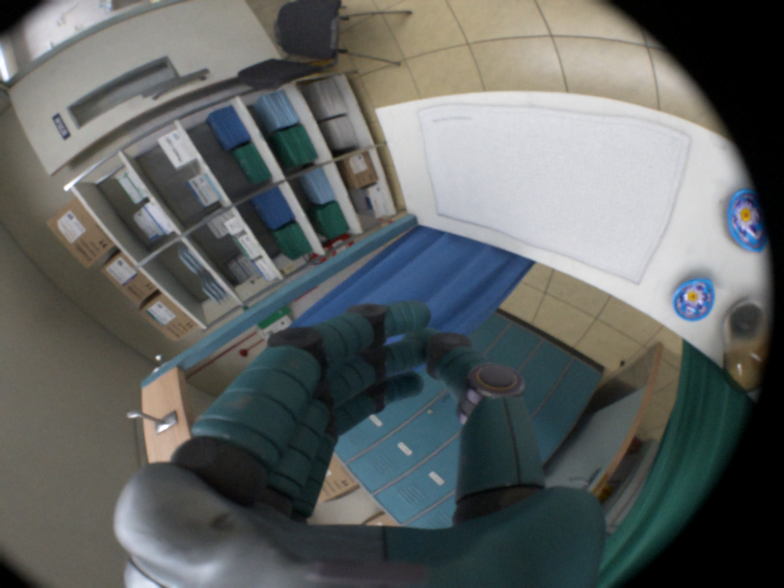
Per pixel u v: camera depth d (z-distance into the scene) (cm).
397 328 15.2
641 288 17.3
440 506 85.8
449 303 38.5
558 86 36.1
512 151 25.0
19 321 66.5
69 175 86.1
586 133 13.0
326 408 12.4
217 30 61.7
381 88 107.2
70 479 41.1
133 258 109.5
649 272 15.1
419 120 33.3
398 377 18.5
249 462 5.4
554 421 93.6
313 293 246.2
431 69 73.5
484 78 59.3
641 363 61.3
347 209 170.6
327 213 173.7
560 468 70.3
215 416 6.7
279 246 181.7
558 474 66.4
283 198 150.5
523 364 131.7
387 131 41.7
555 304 121.1
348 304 49.1
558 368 116.2
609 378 94.3
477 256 46.5
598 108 8.9
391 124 39.2
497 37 33.1
